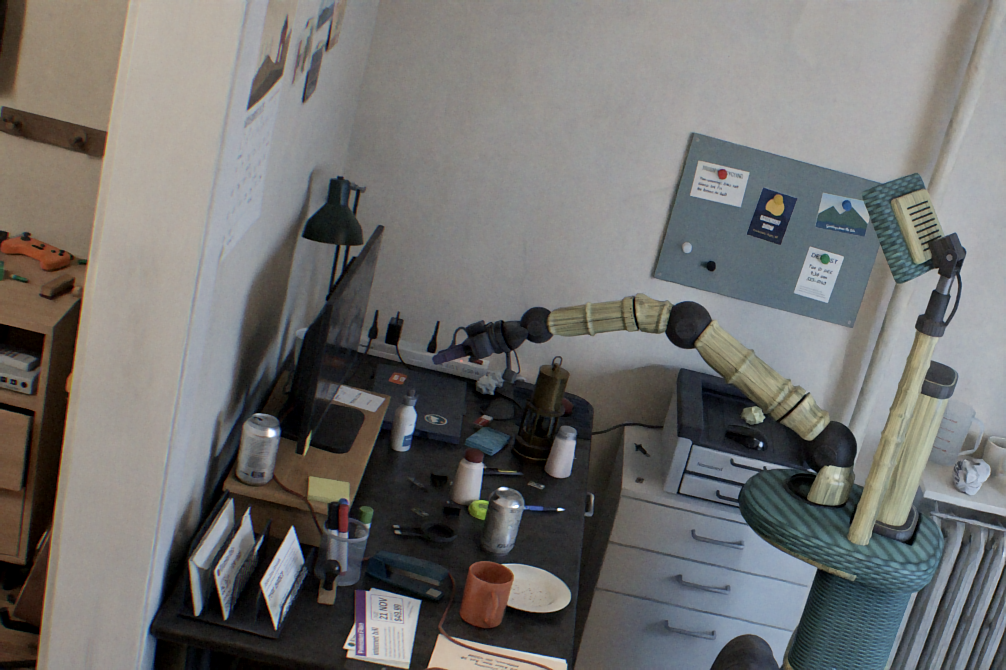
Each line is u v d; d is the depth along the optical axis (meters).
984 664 4.499
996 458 4.457
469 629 3.043
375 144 4.062
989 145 4.223
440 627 2.985
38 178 4.000
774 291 4.304
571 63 4.036
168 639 2.758
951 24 4.093
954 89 4.158
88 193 4.029
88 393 2.554
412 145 4.073
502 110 4.063
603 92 4.072
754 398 3.566
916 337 3.335
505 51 4.008
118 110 2.396
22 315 3.655
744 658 3.091
